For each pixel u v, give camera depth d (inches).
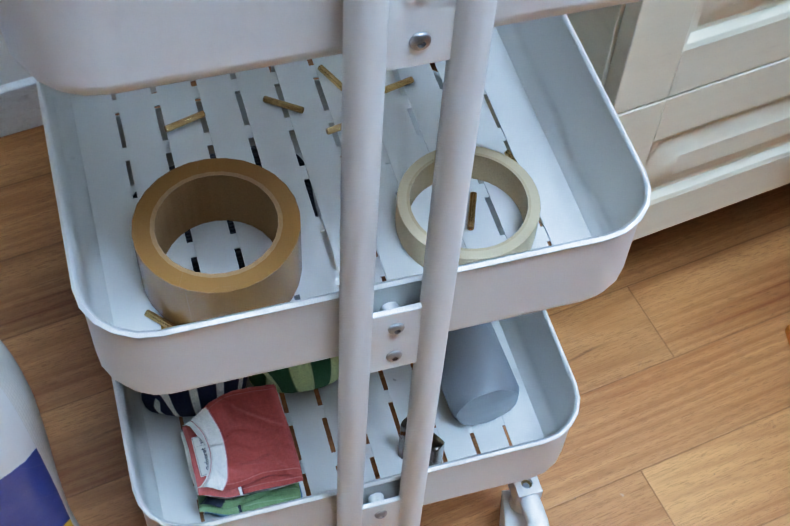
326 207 33.52
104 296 31.55
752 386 50.75
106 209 33.13
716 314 52.66
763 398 50.46
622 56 37.78
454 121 23.09
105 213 33.06
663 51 38.09
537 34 35.59
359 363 29.21
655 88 39.51
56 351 50.12
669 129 41.86
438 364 30.42
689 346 51.69
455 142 23.56
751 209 55.94
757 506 47.76
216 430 38.35
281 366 30.07
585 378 50.59
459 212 25.44
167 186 31.29
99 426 48.33
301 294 31.91
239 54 21.29
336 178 34.10
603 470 48.31
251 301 30.28
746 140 44.86
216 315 30.37
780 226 55.47
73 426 48.28
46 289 51.76
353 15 20.26
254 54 21.39
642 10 36.00
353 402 30.74
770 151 46.77
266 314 28.05
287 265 30.43
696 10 37.24
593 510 47.34
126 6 19.74
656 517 47.30
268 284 30.17
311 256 32.59
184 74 21.36
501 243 31.91
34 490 40.27
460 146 23.65
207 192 32.06
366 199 24.14
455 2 20.90
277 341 29.10
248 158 34.35
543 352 41.32
